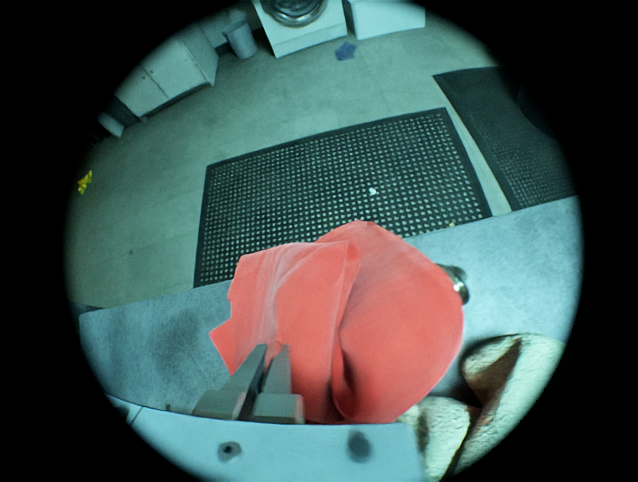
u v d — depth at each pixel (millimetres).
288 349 105
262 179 1305
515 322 153
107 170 1837
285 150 1329
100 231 1569
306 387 111
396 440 50
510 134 1036
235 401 70
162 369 206
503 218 178
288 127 1400
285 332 116
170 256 1295
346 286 157
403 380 111
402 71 1349
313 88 1474
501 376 124
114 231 1515
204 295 221
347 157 1210
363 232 199
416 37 1446
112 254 1443
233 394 73
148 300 237
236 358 180
